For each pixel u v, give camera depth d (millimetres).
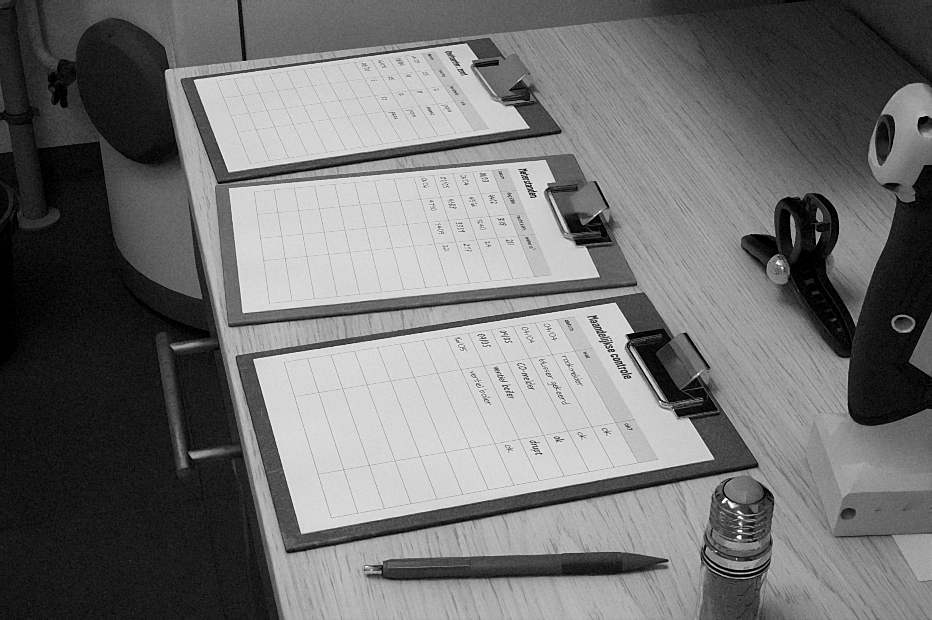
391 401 837
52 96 2563
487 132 1092
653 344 876
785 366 869
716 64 1192
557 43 1224
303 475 787
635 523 762
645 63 1193
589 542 751
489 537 754
